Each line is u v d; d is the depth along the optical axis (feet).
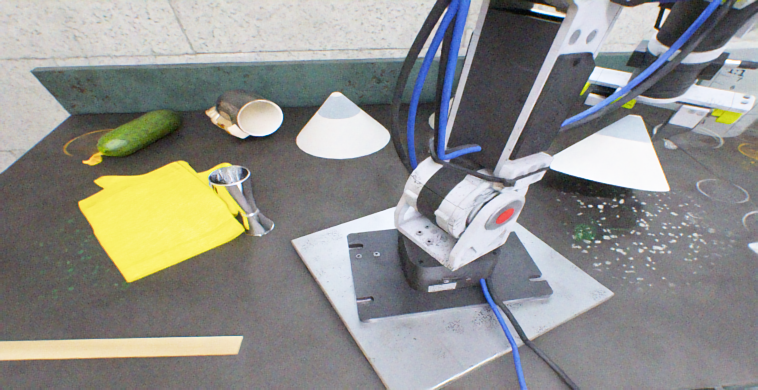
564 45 0.591
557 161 1.520
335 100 1.792
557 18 0.660
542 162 0.817
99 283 1.279
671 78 1.119
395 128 0.837
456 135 0.852
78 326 1.153
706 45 1.003
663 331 1.146
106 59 2.072
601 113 0.828
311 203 1.607
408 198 0.960
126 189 1.593
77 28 1.926
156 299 1.230
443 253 1.023
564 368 1.056
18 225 1.497
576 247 1.414
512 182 0.774
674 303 1.224
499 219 0.895
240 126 1.893
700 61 1.049
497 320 1.113
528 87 0.662
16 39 1.946
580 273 1.251
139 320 1.170
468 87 0.764
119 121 2.167
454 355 1.029
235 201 1.286
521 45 0.637
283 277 1.301
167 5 1.871
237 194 1.249
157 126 1.926
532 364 1.065
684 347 1.106
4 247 1.405
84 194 1.650
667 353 1.092
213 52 2.092
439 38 0.609
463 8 0.552
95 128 2.103
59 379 1.028
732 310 1.204
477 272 1.094
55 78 2.026
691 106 1.204
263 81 2.147
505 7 0.675
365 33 2.074
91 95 2.129
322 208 1.582
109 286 1.269
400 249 1.233
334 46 2.122
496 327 1.095
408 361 1.016
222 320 1.171
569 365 1.063
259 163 1.840
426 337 1.070
